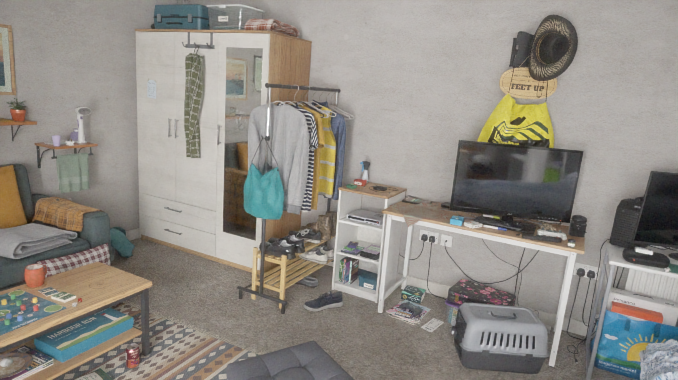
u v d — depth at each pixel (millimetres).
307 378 1776
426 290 3552
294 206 2955
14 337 1818
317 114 3010
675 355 1708
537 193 2806
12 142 3175
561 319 2600
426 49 3274
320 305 3122
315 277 3676
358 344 2751
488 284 3331
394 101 3448
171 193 3895
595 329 3027
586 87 2846
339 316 3073
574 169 2748
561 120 2940
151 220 4070
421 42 3282
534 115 2875
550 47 2647
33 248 2586
